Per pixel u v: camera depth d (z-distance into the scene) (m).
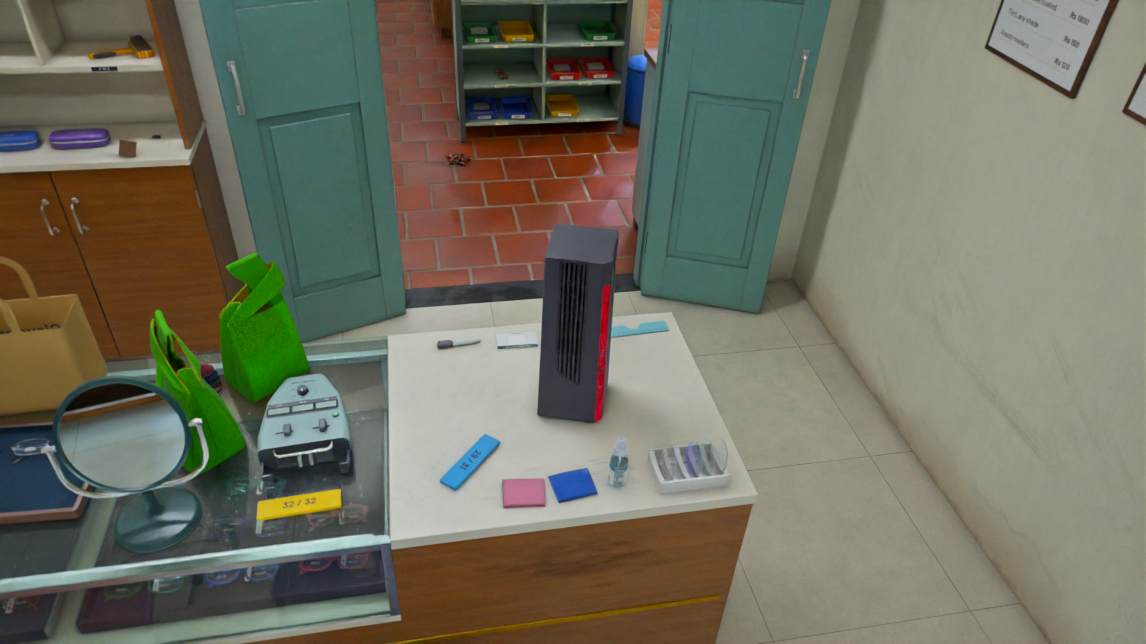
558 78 4.533
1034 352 2.203
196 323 2.857
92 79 2.573
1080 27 1.955
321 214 2.868
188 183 2.544
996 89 2.267
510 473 1.472
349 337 3.176
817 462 2.746
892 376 2.891
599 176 4.361
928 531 2.532
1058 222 2.084
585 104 4.844
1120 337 1.927
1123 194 1.887
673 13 2.760
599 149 4.623
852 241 3.086
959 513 2.579
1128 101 1.842
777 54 2.765
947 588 2.368
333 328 3.158
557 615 1.576
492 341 1.774
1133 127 1.848
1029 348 2.220
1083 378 2.045
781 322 3.372
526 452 1.515
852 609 2.299
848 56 3.012
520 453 1.512
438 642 1.555
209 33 2.363
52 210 2.516
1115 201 1.910
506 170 4.368
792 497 2.618
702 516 1.470
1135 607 1.948
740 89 2.863
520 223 3.929
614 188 4.254
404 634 1.518
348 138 2.765
